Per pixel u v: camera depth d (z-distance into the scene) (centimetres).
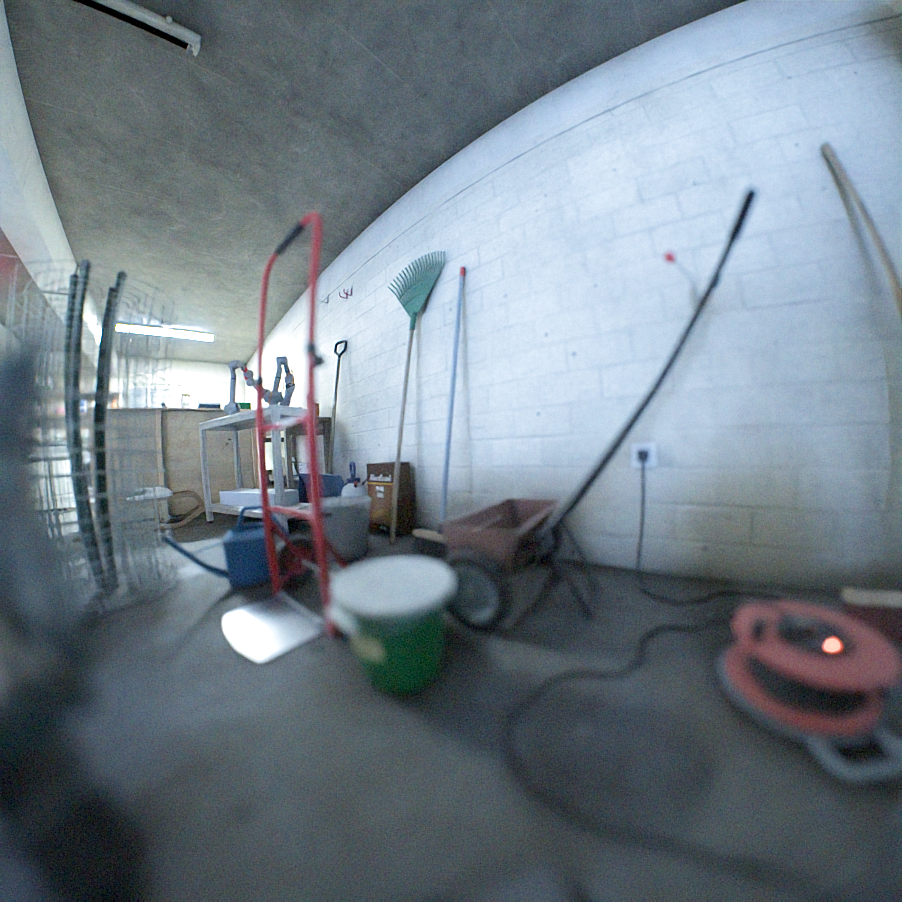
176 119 71.2
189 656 49.6
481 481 135.4
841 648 23.7
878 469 43.2
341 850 19.6
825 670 22.5
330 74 73.5
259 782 26.3
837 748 18.0
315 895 14.5
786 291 54.5
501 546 66.1
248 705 39.8
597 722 36.6
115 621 55.6
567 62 70.6
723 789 20.5
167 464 202.2
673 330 78.6
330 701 43.8
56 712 8.4
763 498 65.6
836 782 14.4
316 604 80.5
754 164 50.1
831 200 39.2
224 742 31.3
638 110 67.1
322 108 89.3
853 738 16.9
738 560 70.6
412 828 22.9
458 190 128.0
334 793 26.7
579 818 22.2
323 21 51.2
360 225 181.3
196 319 268.3
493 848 20.4
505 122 103.7
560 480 110.3
